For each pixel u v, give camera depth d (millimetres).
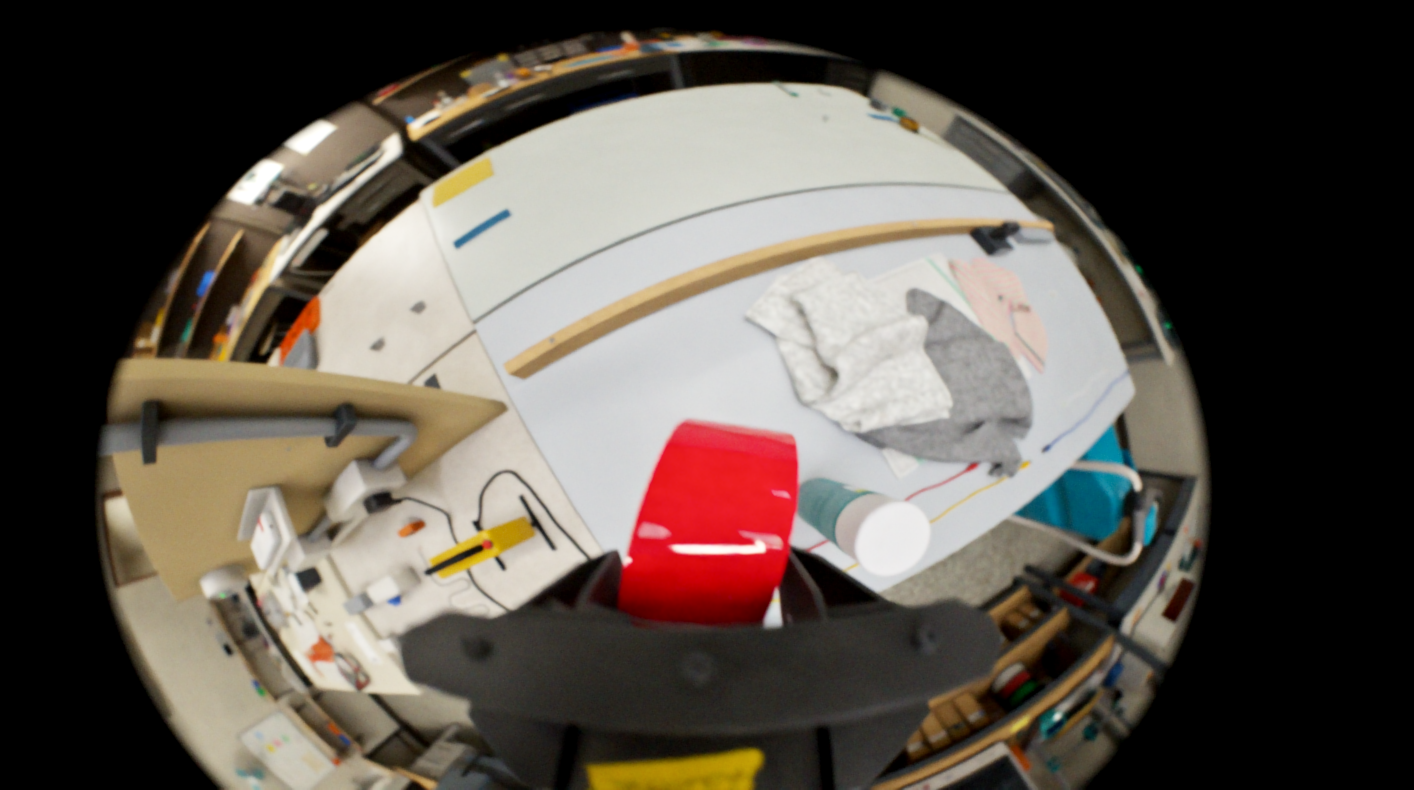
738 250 319
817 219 285
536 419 400
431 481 469
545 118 655
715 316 343
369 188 468
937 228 218
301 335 446
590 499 407
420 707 1837
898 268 278
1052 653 562
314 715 1228
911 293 278
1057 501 579
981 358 240
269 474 187
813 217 285
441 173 847
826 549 370
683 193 306
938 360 267
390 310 435
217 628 838
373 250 421
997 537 970
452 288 408
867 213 263
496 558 462
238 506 175
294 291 775
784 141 237
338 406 192
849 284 288
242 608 1132
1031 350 250
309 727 1089
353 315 454
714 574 99
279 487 214
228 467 128
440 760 1258
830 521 235
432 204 358
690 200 308
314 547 384
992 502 315
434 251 400
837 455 350
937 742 568
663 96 216
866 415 300
